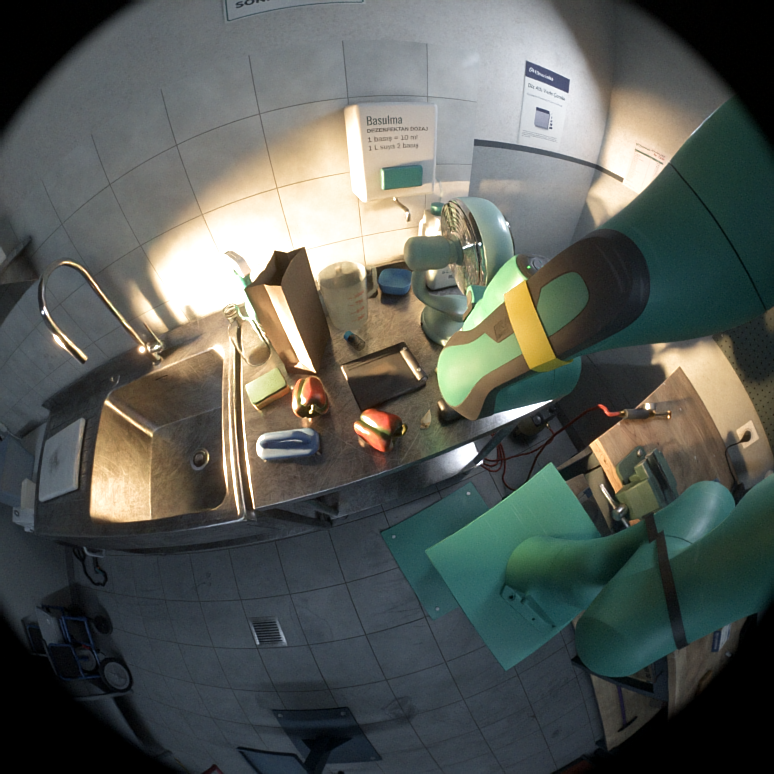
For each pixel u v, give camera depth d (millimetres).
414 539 1139
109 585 787
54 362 501
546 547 341
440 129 500
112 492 525
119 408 687
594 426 1161
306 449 495
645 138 366
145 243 466
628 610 90
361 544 1146
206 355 724
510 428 785
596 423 1143
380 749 370
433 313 688
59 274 348
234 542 971
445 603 938
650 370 762
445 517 1192
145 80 153
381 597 986
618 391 963
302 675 705
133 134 243
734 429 362
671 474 320
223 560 1064
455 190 668
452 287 807
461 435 533
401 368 617
